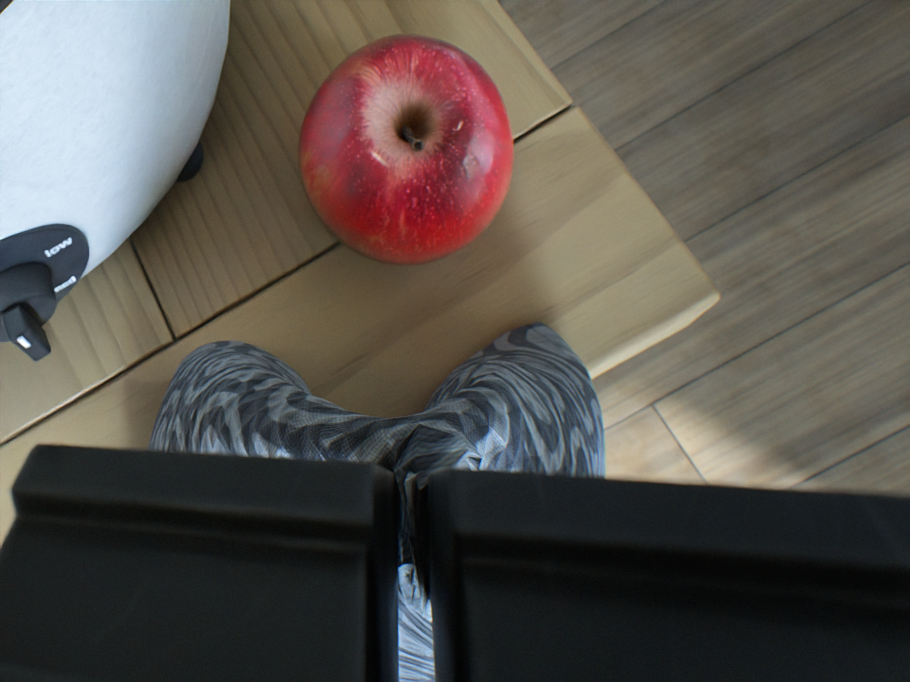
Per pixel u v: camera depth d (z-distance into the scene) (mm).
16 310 313
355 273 347
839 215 949
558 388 220
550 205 332
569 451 196
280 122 378
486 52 359
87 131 285
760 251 962
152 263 375
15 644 51
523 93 349
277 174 370
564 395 219
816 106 990
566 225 328
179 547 54
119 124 297
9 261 316
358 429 146
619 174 328
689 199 1001
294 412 171
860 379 896
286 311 350
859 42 998
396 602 113
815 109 990
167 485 56
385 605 70
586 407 251
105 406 361
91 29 253
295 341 345
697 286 308
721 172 999
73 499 58
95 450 61
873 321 909
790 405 908
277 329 349
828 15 1017
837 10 1016
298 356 343
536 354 290
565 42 1104
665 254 314
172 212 380
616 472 937
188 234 374
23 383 376
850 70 991
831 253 940
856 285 924
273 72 387
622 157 1038
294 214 362
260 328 352
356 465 54
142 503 56
